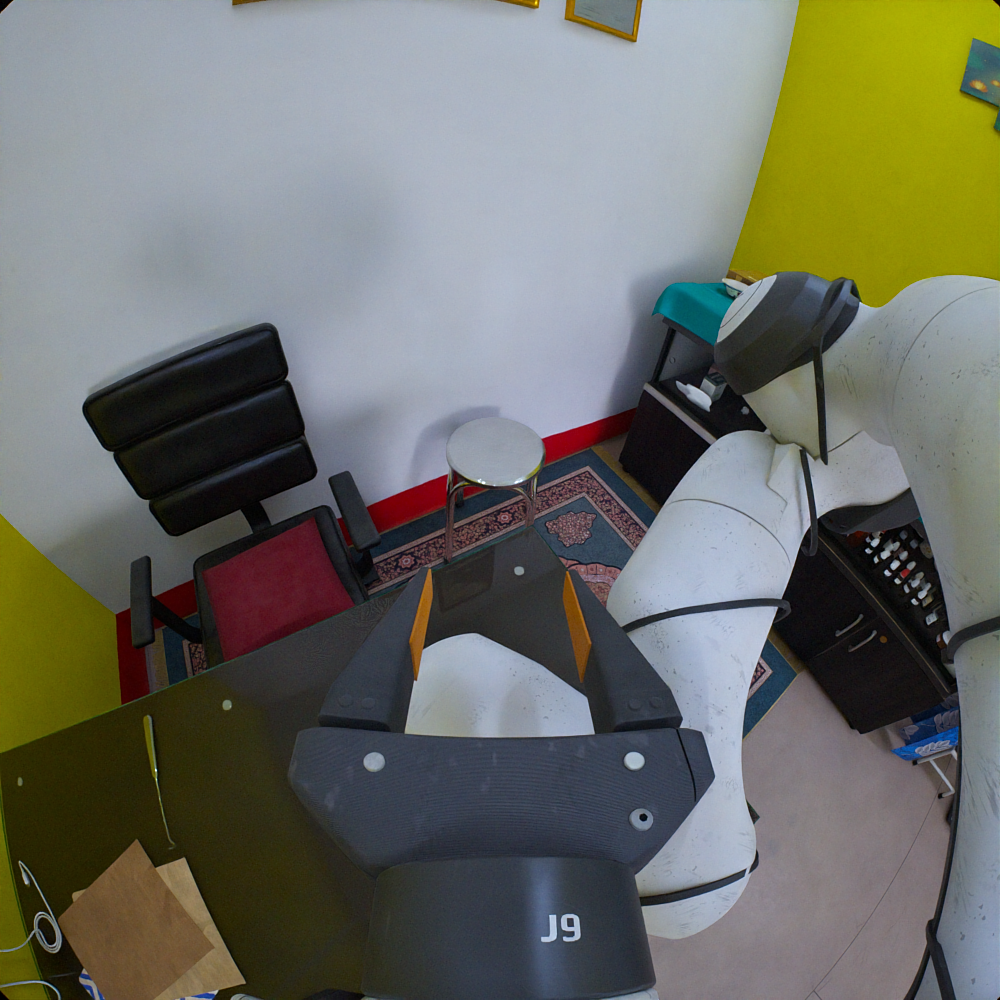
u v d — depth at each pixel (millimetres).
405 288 970
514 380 1433
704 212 1258
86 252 457
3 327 404
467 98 657
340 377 1054
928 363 94
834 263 1144
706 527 230
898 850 755
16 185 264
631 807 79
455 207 867
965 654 79
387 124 633
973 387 71
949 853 54
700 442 1436
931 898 563
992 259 586
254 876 343
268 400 839
